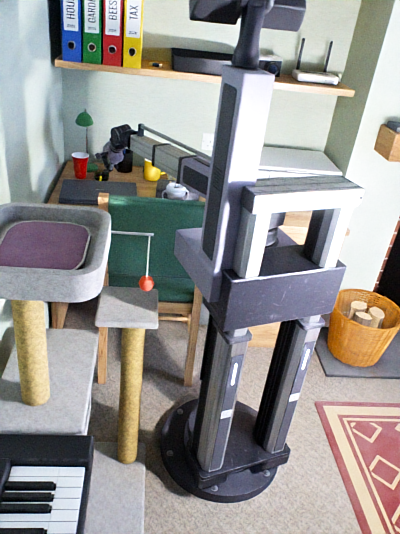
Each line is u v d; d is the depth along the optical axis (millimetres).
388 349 2599
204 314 2594
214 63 2051
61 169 2422
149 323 1368
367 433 2097
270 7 1027
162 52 2254
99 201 1707
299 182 1249
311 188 1220
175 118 2418
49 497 921
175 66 2049
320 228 1343
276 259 1378
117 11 1910
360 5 2201
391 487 1876
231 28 2220
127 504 1674
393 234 2448
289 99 2407
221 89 1134
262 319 1372
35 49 1745
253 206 1150
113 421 2012
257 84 1056
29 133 1726
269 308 1359
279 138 2508
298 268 1347
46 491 942
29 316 1122
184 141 2483
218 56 2259
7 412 1247
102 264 1030
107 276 1918
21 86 1584
